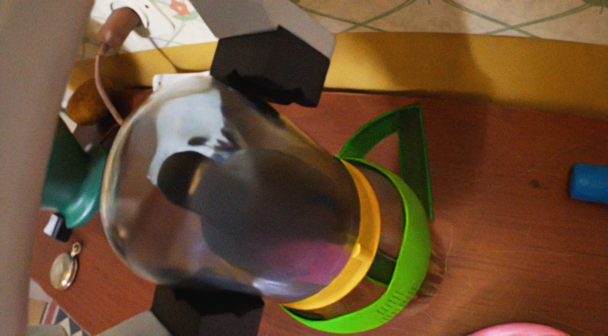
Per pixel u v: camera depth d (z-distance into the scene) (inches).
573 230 7.91
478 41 8.87
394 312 4.07
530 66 8.86
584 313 7.00
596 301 6.97
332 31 10.64
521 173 9.12
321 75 2.59
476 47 9.11
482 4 7.63
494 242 8.73
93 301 13.75
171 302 2.46
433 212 9.77
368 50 11.00
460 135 10.36
